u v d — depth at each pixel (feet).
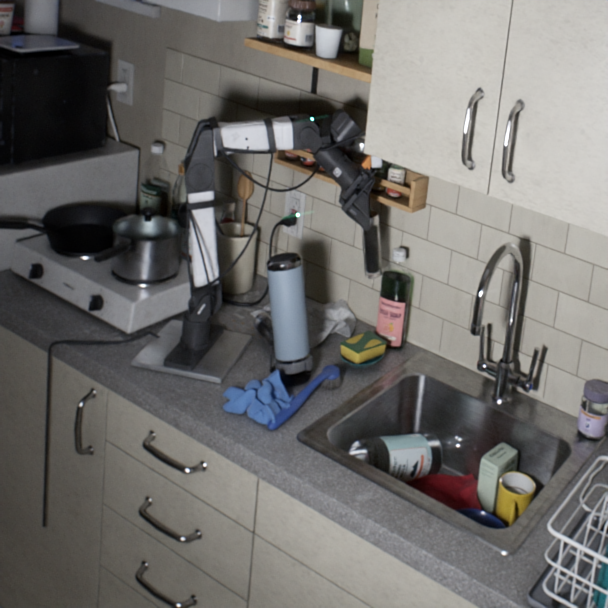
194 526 6.251
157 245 7.018
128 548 6.644
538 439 6.539
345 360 6.887
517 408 6.736
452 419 6.888
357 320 7.688
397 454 6.291
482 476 6.396
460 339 7.240
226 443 5.808
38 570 7.254
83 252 7.336
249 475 5.923
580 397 6.760
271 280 6.407
